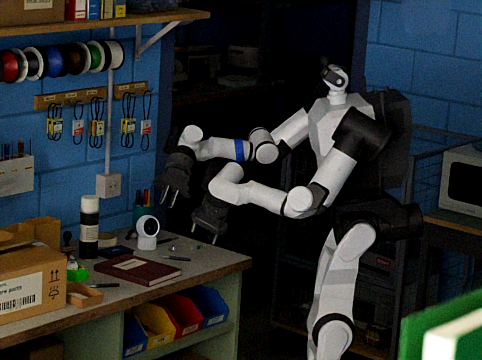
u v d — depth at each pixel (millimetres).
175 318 4182
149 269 3902
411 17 5743
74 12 3710
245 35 8194
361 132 3851
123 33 4193
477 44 5559
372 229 4124
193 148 4241
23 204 4008
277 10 8384
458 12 5594
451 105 5688
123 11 3863
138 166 4384
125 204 4375
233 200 3932
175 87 6942
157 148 4454
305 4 7609
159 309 4038
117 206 4345
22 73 3737
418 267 5622
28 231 3861
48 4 3606
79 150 4148
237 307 4191
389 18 5817
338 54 9046
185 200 7415
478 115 5611
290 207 3854
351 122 3848
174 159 4187
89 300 3606
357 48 5963
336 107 4029
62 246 4077
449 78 5672
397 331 5352
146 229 4145
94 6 3764
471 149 5275
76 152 4140
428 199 5841
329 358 4208
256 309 6229
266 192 3912
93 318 3617
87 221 3974
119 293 3739
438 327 1214
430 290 5778
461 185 5241
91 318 3610
